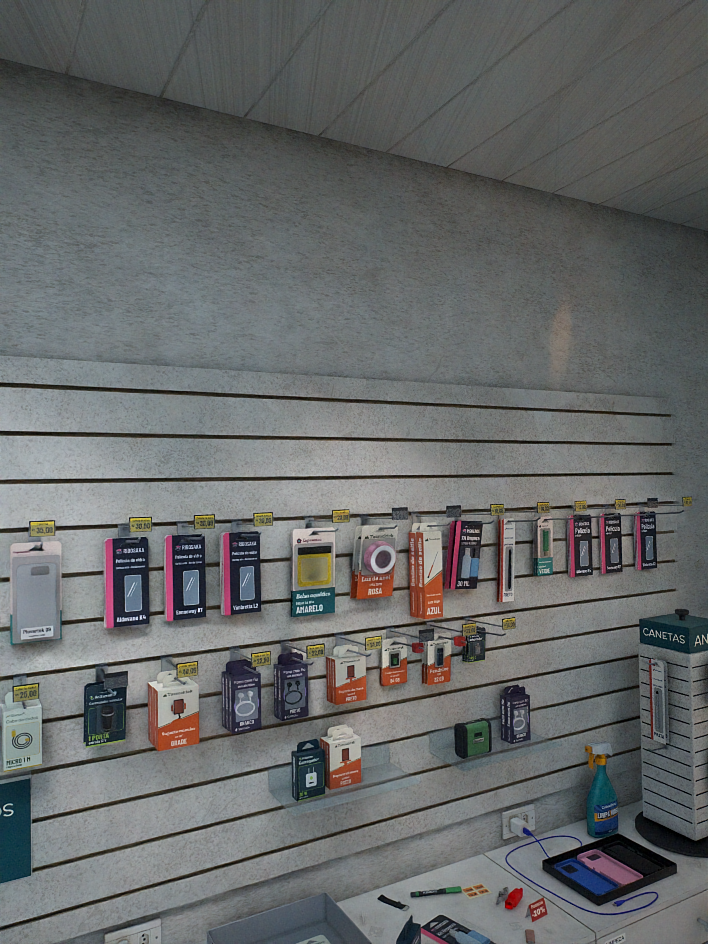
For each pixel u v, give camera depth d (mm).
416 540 1883
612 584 2294
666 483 2434
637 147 1941
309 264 1824
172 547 1594
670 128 1840
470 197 2083
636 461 2365
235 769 1673
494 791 2040
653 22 1412
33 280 1510
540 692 2134
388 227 1943
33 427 1485
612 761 2271
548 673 2169
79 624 1517
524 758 2097
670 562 2437
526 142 1901
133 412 1584
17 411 1471
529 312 2181
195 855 1622
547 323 2215
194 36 1430
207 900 1650
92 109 1578
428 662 1896
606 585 2281
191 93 1636
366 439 1885
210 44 1456
